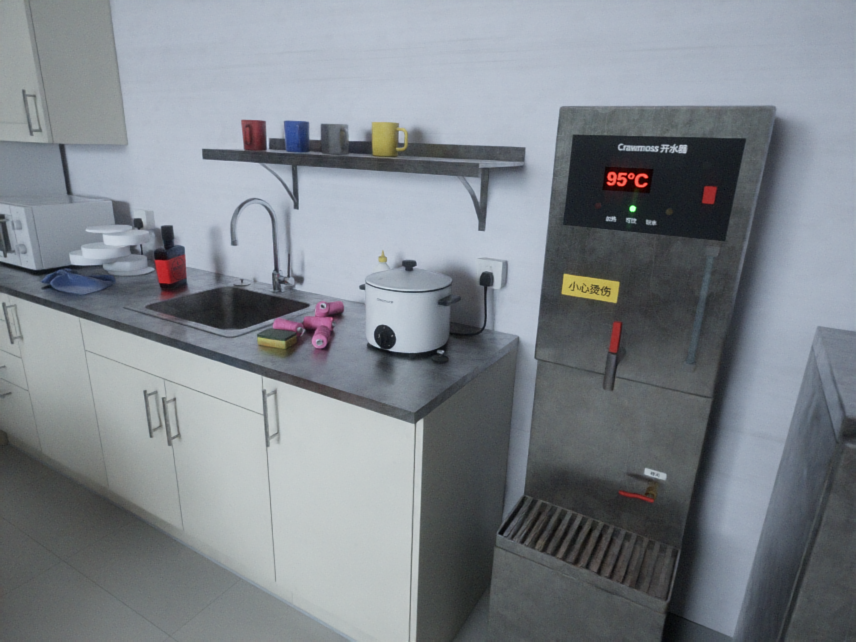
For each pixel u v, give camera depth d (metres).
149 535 2.112
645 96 1.368
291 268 2.134
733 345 1.411
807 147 1.231
